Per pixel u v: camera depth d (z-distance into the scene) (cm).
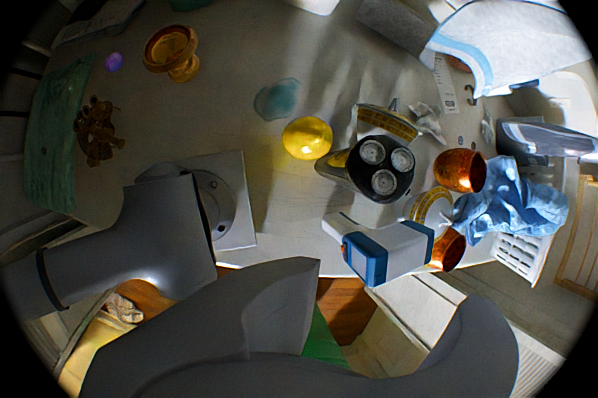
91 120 16.5
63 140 15.5
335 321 149.1
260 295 5.3
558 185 24.3
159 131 22.6
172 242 12.0
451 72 33.3
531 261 30.3
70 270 5.3
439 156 32.2
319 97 27.4
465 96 35.4
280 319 6.7
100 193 20.9
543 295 28.4
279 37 24.3
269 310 5.9
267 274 6.7
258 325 5.2
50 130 13.8
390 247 16.3
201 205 17.3
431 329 73.4
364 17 23.8
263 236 28.6
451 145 35.5
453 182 28.6
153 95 21.4
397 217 33.4
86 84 16.0
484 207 33.8
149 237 10.9
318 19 25.0
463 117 35.8
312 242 30.6
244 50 23.6
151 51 15.2
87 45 13.8
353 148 14.7
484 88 17.9
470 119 36.7
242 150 26.1
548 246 24.4
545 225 25.3
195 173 22.9
